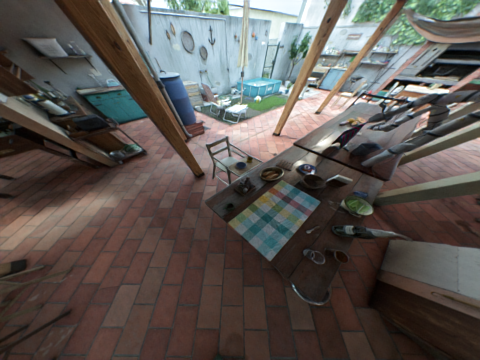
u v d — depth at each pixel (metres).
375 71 4.336
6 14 1.666
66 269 1.172
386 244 1.336
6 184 1.842
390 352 0.873
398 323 0.838
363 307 1.022
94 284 1.103
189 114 2.266
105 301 1.032
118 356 0.855
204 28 2.999
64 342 0.892
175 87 1.801
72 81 2.400
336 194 0.939
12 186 1.818
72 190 1.779
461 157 2.351
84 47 2.206
